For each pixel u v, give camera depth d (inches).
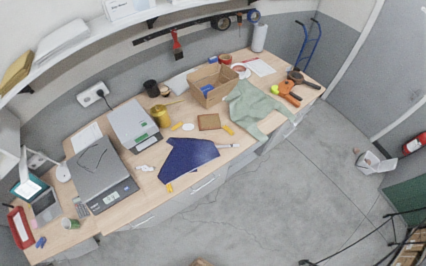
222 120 37.25
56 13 14.52
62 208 31.08
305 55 77.51
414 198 39.44
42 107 24.90
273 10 43.25
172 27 31.74
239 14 36.20
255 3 37.52
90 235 28.59
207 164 32.32
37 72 13.44
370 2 32.76
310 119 79.91
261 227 55.72
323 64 72.58
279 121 37.24
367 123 70.01
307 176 65.49
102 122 37.04
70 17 16.96
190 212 58.85
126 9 16.70
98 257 45.76
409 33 28.27
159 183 30.28
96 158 29.87
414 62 33.59
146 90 38.01
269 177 65.76
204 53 44.27
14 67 12.13
